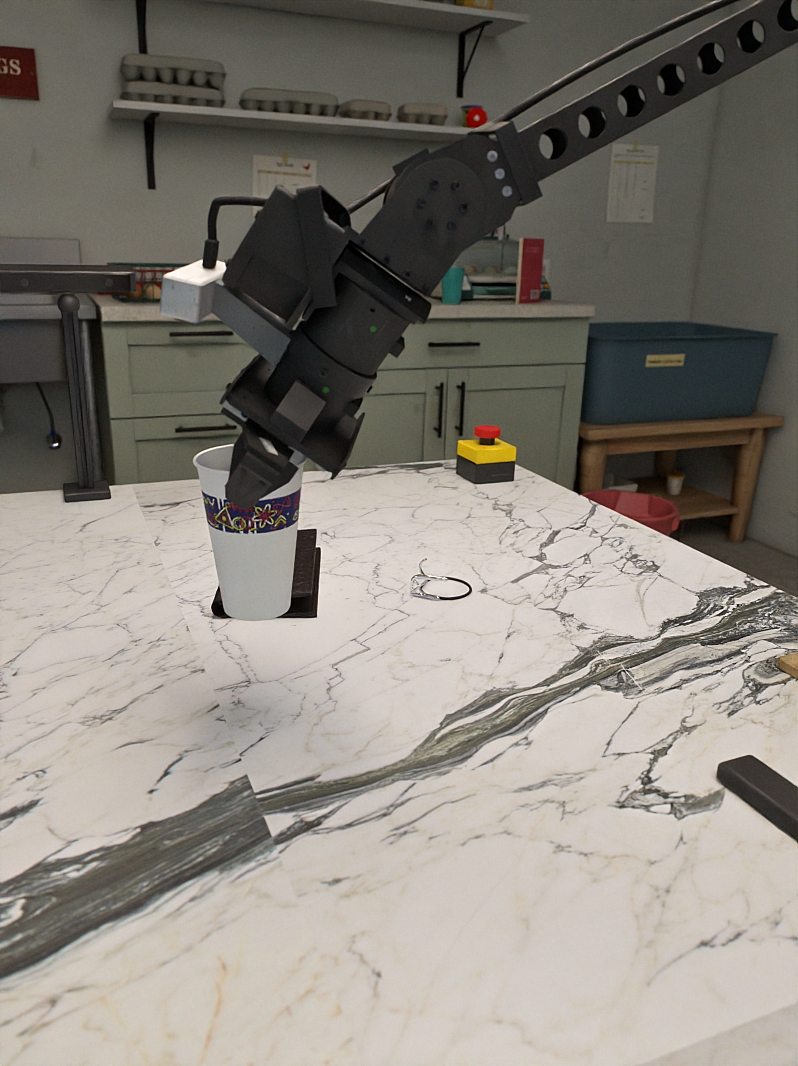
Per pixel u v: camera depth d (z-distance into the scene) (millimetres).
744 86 3195
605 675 721
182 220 2735
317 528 1073
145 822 526
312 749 606
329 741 616
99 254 2676
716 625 823
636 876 491
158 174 2668
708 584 924
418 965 427
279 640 770
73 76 2503
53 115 2515
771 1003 410
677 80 550
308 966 425
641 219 3352
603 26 3057
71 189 2592
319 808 543
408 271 517
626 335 3422
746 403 3133
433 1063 376
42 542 1000
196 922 450
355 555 983
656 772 589
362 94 2821
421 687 695
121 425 2292
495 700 677
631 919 460
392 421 2594
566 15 2994
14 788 555
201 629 788
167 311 526
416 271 521
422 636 785
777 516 3253
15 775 569
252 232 510
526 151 525
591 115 551
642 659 751
